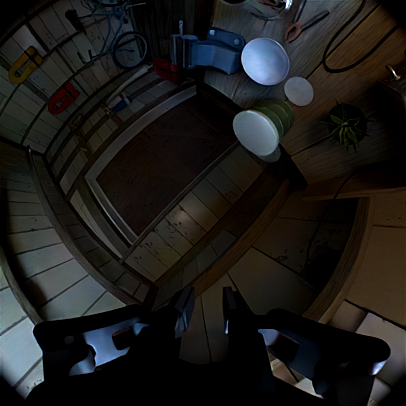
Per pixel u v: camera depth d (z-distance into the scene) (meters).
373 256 0.078
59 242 0.527
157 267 1.096
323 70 0.074
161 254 1.112
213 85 0.336
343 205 0.243
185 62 0.191
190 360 0.181
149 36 0.579
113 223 1.067
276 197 0.610
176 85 1.219
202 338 0.264
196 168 1.377
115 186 1.259
